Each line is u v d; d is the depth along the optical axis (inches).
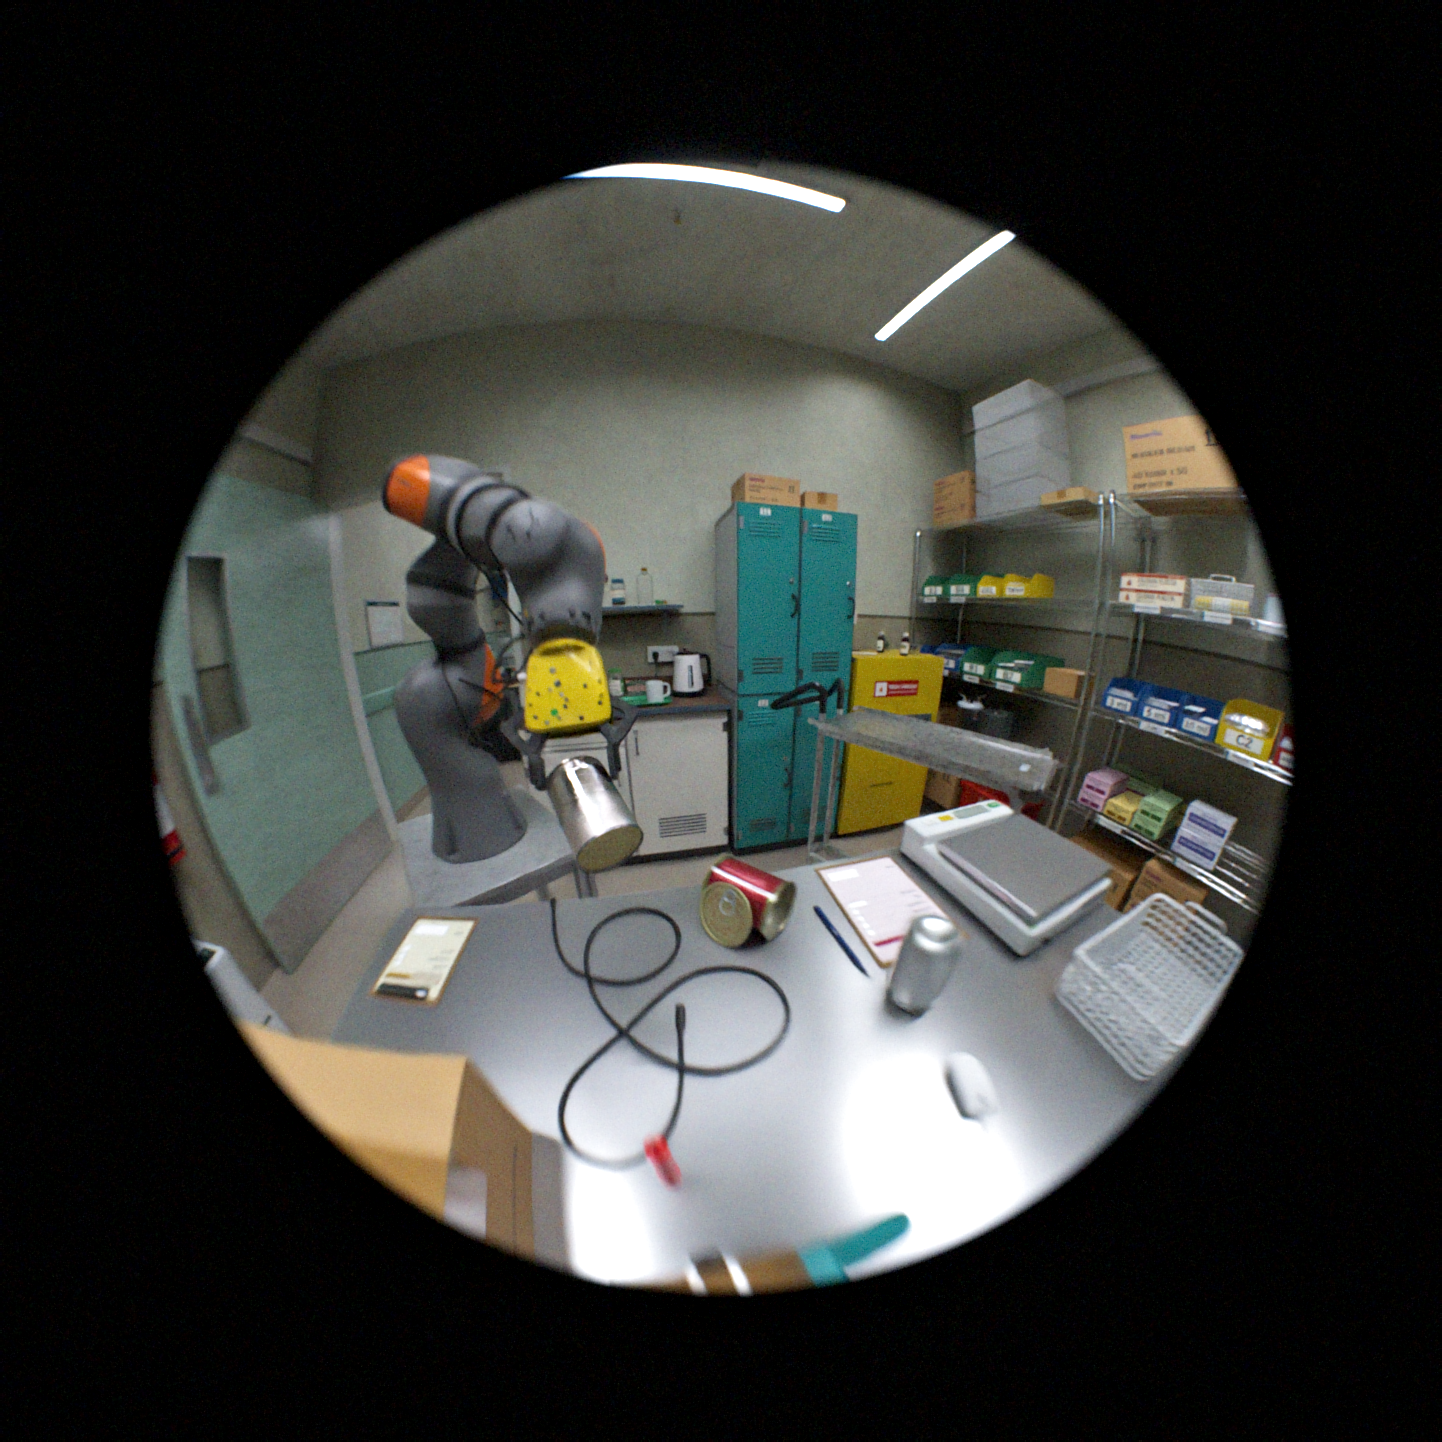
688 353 60.65
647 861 77.21
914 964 13.57
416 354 46.64
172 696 21.63
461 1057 7.35
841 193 23.41
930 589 81.61
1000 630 80.92
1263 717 25.04
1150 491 30.67
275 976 33.82
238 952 28.41
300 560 46.45
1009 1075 10.19
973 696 91.84
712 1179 8.19
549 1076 11.56
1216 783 34.92
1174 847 33.47
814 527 60.95
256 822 36.47
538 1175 7.59
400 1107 5.38
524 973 16.57
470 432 56.27
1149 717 37.83
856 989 15.96
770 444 70.44
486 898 25.28
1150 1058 7.15
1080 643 60.80
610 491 66.80
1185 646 39.57
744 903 19.04
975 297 39.23
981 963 16.25
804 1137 9.57
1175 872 34.43
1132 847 50.46
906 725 51.56
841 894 22.62
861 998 15.43
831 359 66.38
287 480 41.49
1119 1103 6.81
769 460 71.49
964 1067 10.58
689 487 69.92
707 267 41.95
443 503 17.82
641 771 68.09
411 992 13.65
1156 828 36.73
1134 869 42.33
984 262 29.89
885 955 17.67
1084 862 18.49
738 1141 9.57
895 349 61.81
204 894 25.16
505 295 41.22
